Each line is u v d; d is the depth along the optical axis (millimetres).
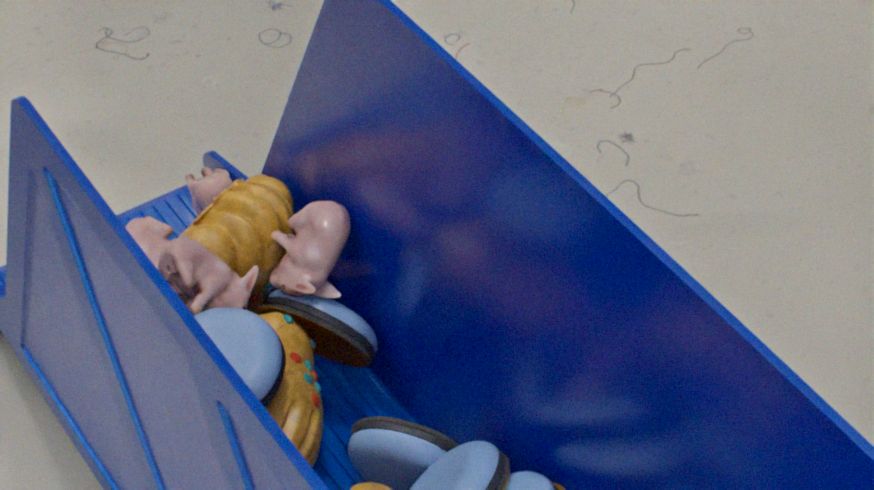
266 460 325
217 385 333
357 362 509
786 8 719
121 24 723
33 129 382
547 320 408
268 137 658
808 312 575
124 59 702
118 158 651
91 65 700
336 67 454
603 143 649
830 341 564
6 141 662
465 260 434
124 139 660
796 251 599
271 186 508
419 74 412
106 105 678
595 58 693
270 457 322
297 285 484
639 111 665
